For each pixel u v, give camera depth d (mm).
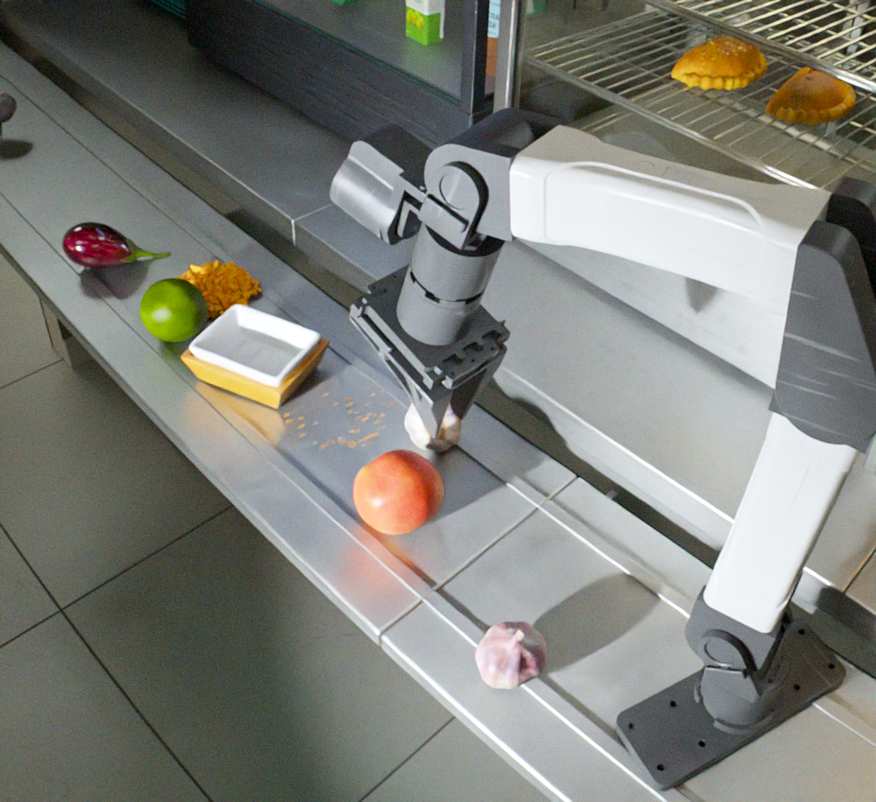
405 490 806
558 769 679
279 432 927
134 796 1319
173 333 981
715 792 678
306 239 1144
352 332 1073
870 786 695
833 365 495
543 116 599
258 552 1754
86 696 1441
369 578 800
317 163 1273
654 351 1033
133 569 1669
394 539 839
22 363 2065
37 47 1533
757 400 987
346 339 1061
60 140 1337
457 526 863
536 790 1446
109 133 1373
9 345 2106
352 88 1259
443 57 1246
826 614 828
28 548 1659
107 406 2002
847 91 1054
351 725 1492
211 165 1241
